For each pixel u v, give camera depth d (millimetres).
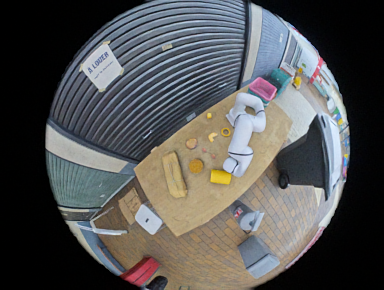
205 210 557
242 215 639
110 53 172
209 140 714
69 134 208
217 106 806
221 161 653
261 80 633
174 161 626
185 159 692
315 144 408
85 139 404
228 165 447
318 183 288
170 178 585
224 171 571
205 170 649
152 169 699
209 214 544
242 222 580
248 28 317
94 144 512
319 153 342
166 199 612
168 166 613
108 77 296
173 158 636
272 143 634
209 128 745
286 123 665
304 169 564
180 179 590
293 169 778
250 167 609
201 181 628
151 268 485
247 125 331
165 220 555
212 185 609
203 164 664
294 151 788
